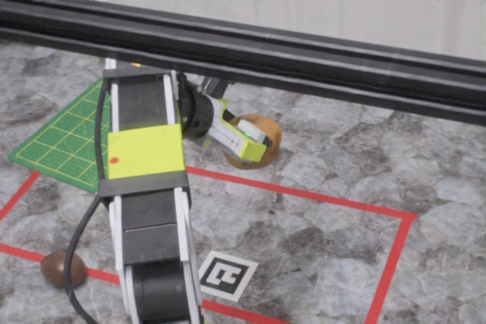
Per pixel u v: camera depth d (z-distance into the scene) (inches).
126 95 33.91
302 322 49.58
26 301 52.49
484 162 58.85
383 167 59.29
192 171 60.55
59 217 58.02
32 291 53.08
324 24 62.62
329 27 62.70
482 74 13.36
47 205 59.04
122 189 29.80
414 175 58.41
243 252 54.19
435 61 13.59
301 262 53.15
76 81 70.36
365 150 60.82
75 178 60.84
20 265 54.86
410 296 50.41
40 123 66.34
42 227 57.40
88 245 55.76
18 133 65.58
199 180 59.77
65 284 29.15
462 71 13.47
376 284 51.32
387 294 50.66
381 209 56.14
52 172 61.55
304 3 61.79
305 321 49.62
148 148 31.37
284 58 14.09
